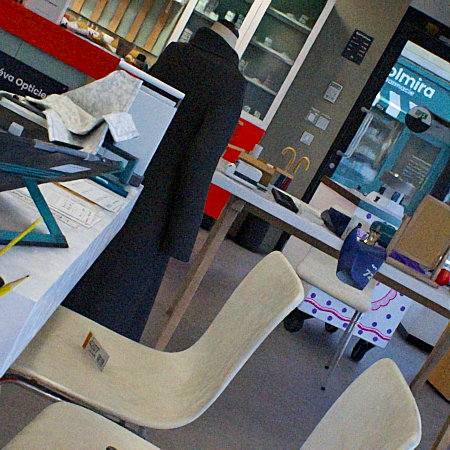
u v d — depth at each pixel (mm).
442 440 3354
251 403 3382
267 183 3647
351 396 1357
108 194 1620
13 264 953
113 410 1484
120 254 2676
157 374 1757
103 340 1797
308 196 7045
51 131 1672
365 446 1187
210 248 3286
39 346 1592
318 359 4621
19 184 1167
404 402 1192
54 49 4689
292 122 6908
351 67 6830
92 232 1285
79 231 1249
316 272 4279
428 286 3199
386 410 1226
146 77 1863
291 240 5238
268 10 6560
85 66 4701
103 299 2684
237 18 6773
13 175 1099
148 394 1641
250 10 6366
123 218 1809
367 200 4889
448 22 6762
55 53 4693
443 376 5383
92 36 5027
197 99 2623
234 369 1480
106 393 1546
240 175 3209
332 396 4077
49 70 4729
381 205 4924
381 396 1277
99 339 1791
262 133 6508
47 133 1712
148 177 2695
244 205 3537
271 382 3784
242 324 1725
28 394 2459
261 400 3480
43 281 951
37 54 4717
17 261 971
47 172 1084
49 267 1011
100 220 1390
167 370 1786
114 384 1613
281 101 6883
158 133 1866
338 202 4891
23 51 4716
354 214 4671
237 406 3266
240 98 2633
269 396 3582
